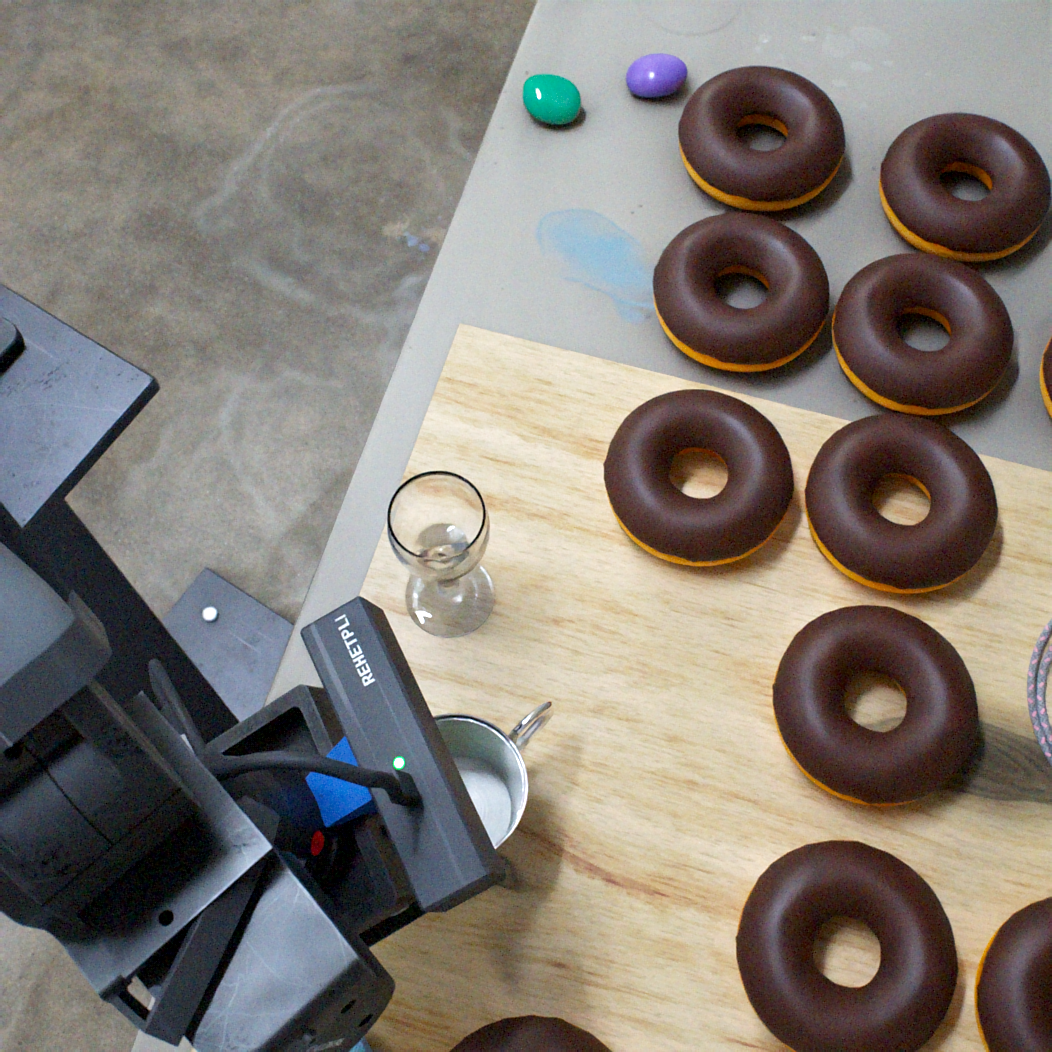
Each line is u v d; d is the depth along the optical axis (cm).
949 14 87.4
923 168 77.4
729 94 79.9
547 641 69.4
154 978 40.8
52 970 149.8
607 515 72.4
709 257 75.4
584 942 63.2
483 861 48.0
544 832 65.3
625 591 70.5
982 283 74.1
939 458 69.6
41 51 206.1
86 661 35.9
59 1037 146.9
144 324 185.2
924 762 62.8
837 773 63.1
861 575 68.4
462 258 79.5
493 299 78.3
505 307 78.1
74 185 195.3
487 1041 58.2
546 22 87.2
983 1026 59.2
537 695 68.2
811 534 71.8
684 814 65.6
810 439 74.2
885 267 74.6
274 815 42.6
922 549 67.3
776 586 70.6
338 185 195.0
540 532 72.0
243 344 183.8
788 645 69.2
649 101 84.4
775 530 69.8
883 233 80.1
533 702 68.0
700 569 71.0
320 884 52.1
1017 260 79.3
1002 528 71.9
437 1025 61.7
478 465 73.7
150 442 177.6
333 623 52.0
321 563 71.5
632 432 70.3
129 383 71.5
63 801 36.4
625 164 82.4
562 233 80.1
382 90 202.4
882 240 79.9
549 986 62.3
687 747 67.0
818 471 69.9
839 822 65.4
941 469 69.6
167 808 38.0
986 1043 59.3
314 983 40.3
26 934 151.4
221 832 41.4
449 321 77.7
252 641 164.5
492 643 69.4
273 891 41.8
